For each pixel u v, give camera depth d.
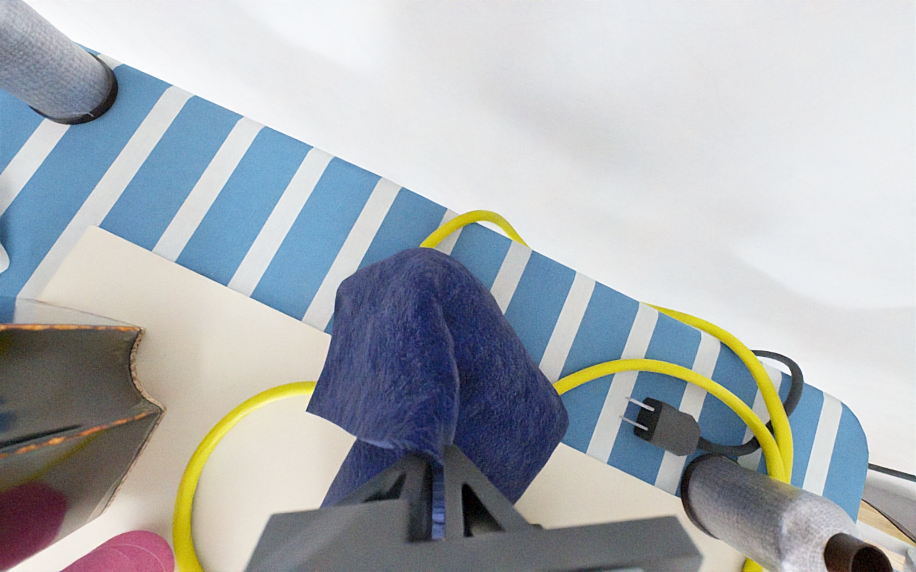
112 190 0.195
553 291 0.215
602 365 0.204
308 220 0.205
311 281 0.200
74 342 0.149
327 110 0.312
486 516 0.095
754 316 0.321
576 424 0.204
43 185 0.192
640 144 0.189
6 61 0.158
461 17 0.164
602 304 0.217
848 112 0.130
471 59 0.185
